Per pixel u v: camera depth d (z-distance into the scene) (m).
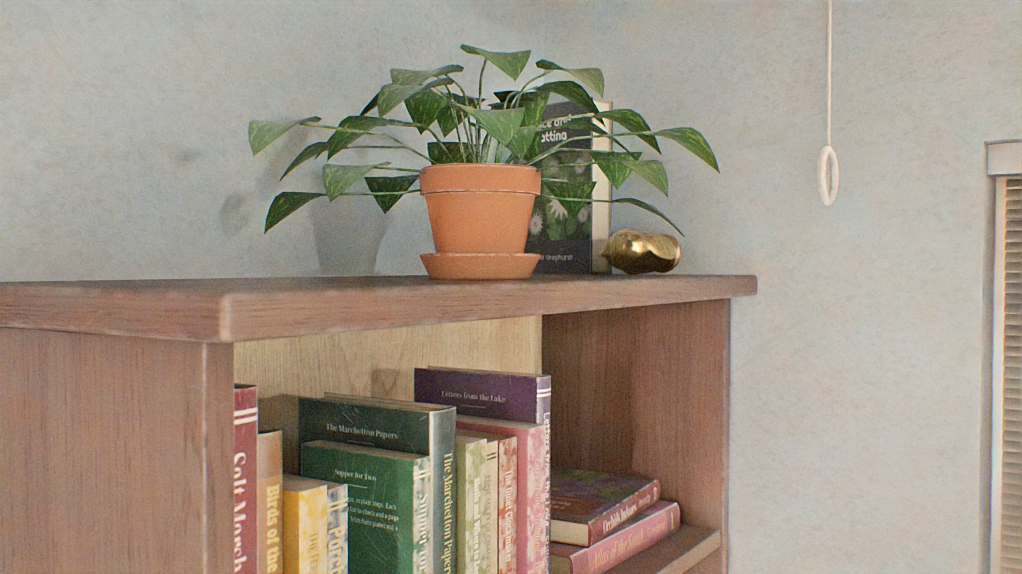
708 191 1.151
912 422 1.027
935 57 1.009
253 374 0.821
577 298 0.731
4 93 0.654
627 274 1.114
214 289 0.473
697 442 1.122
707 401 1.114
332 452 0.706
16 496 0.561
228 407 0.479
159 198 0.762
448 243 0.745
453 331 1.071
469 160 0.925
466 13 1.122
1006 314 1.022
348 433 0.725
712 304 1.109
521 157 0.674
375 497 0.684
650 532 1.034
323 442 0.728
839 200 1.066
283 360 0.850
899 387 1.034
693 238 1.163
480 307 0.618
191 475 0.472
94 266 0.714
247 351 0.815
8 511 0.566
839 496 1.071
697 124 1.157
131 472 0.499
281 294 0.470
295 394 0.864
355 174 0.678
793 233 1.095
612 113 0.753
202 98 0.797
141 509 0.495
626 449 1.174
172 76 0.771
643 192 1.199
